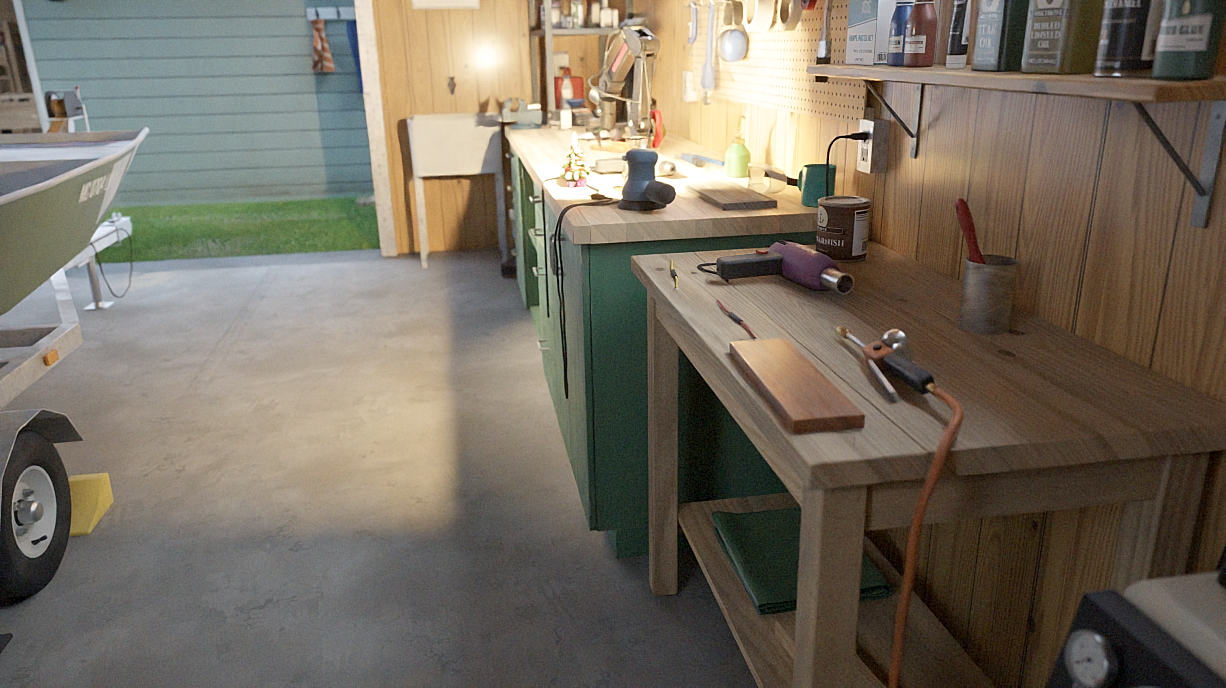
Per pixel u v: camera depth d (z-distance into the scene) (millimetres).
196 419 3295
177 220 7095
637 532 2335
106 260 5712
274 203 7750
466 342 4078
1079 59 1217
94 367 3859
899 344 1259
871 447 1044
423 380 3628
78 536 2522
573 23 4638
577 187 2560
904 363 1209
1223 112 1116
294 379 3669
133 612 2176
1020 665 1637
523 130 4243
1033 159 1493
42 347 2829
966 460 1042
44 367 2815
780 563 1883
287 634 2080
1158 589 841
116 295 4981
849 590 1110
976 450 1040
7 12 11081
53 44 7171
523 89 5669
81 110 4418
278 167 7744
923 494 1014
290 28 7420
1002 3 1335
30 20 7094
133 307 4743
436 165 5248
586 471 2284
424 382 3606
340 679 1929
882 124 1967
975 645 1784
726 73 3031
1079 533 1448
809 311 1565
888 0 1749
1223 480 1163
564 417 2753
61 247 3132
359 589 2245
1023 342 1386
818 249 1926
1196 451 1094
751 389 1224
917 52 1595
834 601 1111
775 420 1123
